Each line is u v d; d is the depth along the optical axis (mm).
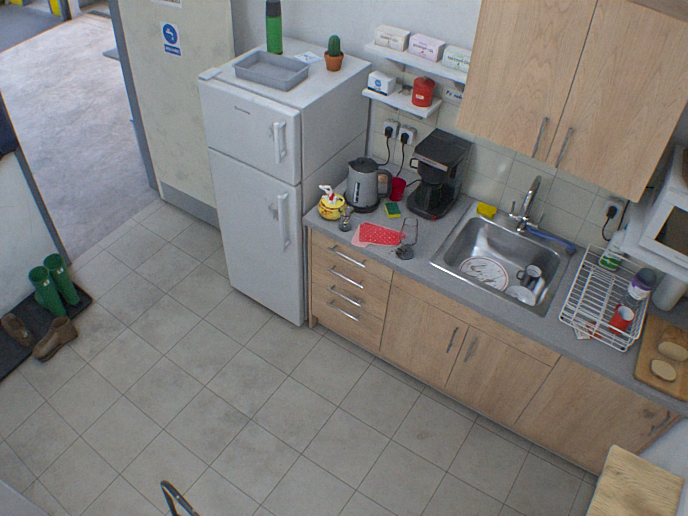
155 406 2598
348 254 2368
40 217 2910
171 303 3090
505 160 2252
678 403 1693
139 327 2951
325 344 2934
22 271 2942
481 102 1804
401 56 2028
